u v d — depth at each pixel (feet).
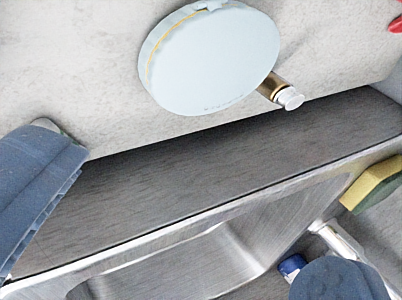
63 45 0.599
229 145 1.083
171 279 2.255
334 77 1.160
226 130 1.138
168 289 2.205
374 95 1.400
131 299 2.124
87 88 0.702
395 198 1.570
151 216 0.856
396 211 1.592
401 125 1.259
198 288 2.236
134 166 0.977
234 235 2.443
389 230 1.670
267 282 2.491
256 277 2.328
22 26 0.532
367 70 1.236
